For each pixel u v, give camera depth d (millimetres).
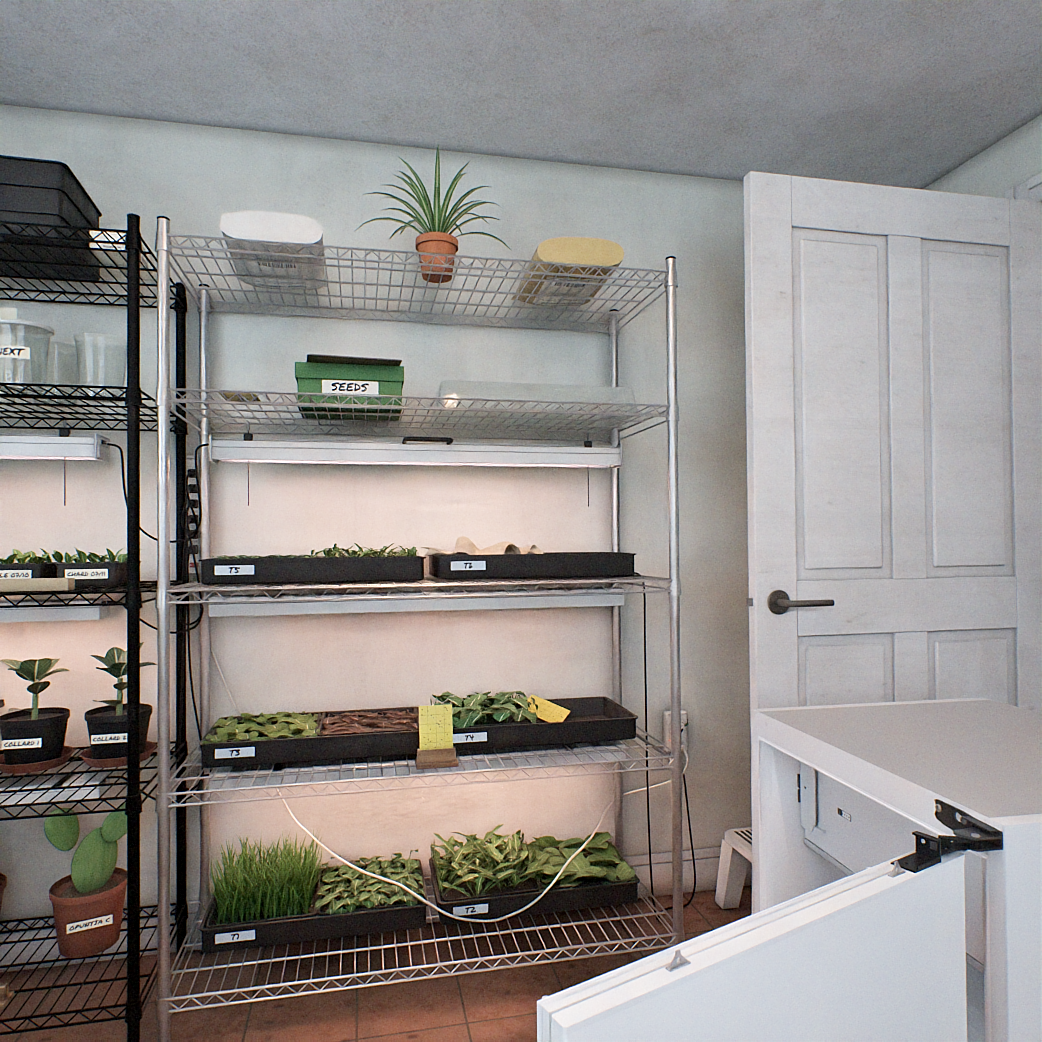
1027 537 2024
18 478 1980
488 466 2250
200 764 1828
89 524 2014
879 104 2019
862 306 1931
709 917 2193
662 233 2383
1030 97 1992
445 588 2216
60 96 1953
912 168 2369
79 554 1752
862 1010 747
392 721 1988
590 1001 586
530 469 2278
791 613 1869
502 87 1930
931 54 1812
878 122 2106
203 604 2030
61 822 1769
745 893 2340
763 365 1864
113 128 2044
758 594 1851
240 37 1731
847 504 1911
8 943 1835
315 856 2068
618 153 2263
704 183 2417
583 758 2060
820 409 1899
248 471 1922
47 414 1997
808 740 1233
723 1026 643
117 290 2039
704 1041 630
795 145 2225
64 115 2018
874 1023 757
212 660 2075
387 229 2198
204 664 2028
